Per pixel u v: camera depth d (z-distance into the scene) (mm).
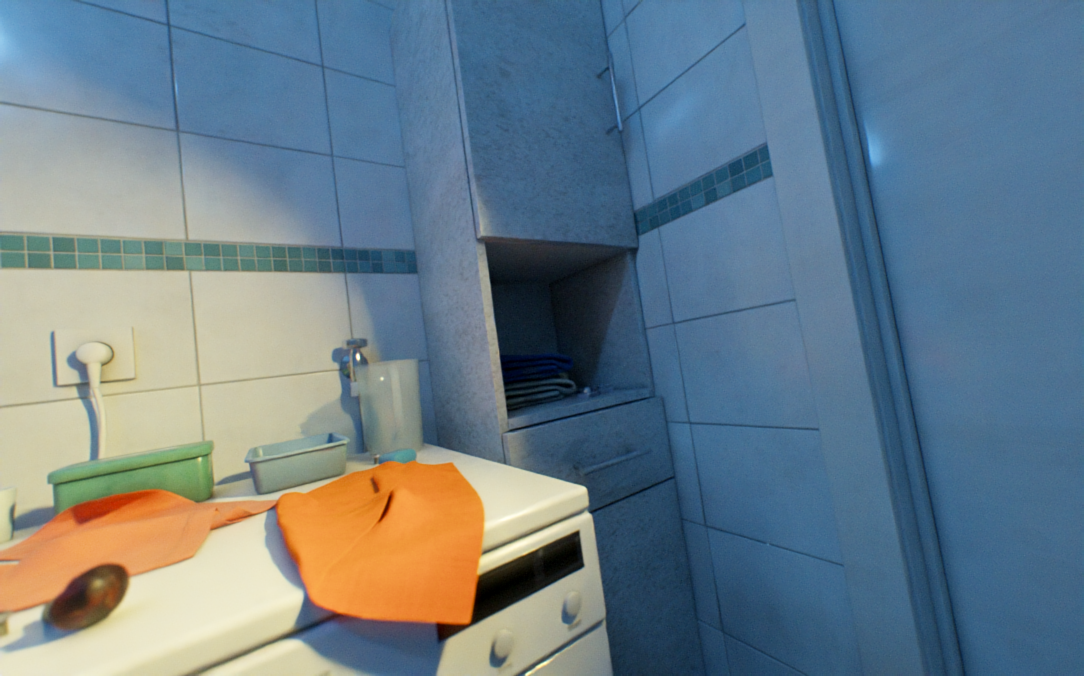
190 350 690
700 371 772
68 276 622
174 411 669
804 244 602
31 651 225
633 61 847
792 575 661
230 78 775
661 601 768
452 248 750
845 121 600
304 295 796
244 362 729
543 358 853
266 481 529
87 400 616
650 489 790
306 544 298
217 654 224
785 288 635
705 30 711
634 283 872
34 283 602
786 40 600
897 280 588
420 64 811
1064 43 453
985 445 528
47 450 587
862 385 556
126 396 640
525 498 369
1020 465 504
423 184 850
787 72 602
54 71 643
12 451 570
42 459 584
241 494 549
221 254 732
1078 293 459
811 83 579
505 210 686
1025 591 509
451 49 692
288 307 779
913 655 533
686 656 785
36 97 628
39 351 596
